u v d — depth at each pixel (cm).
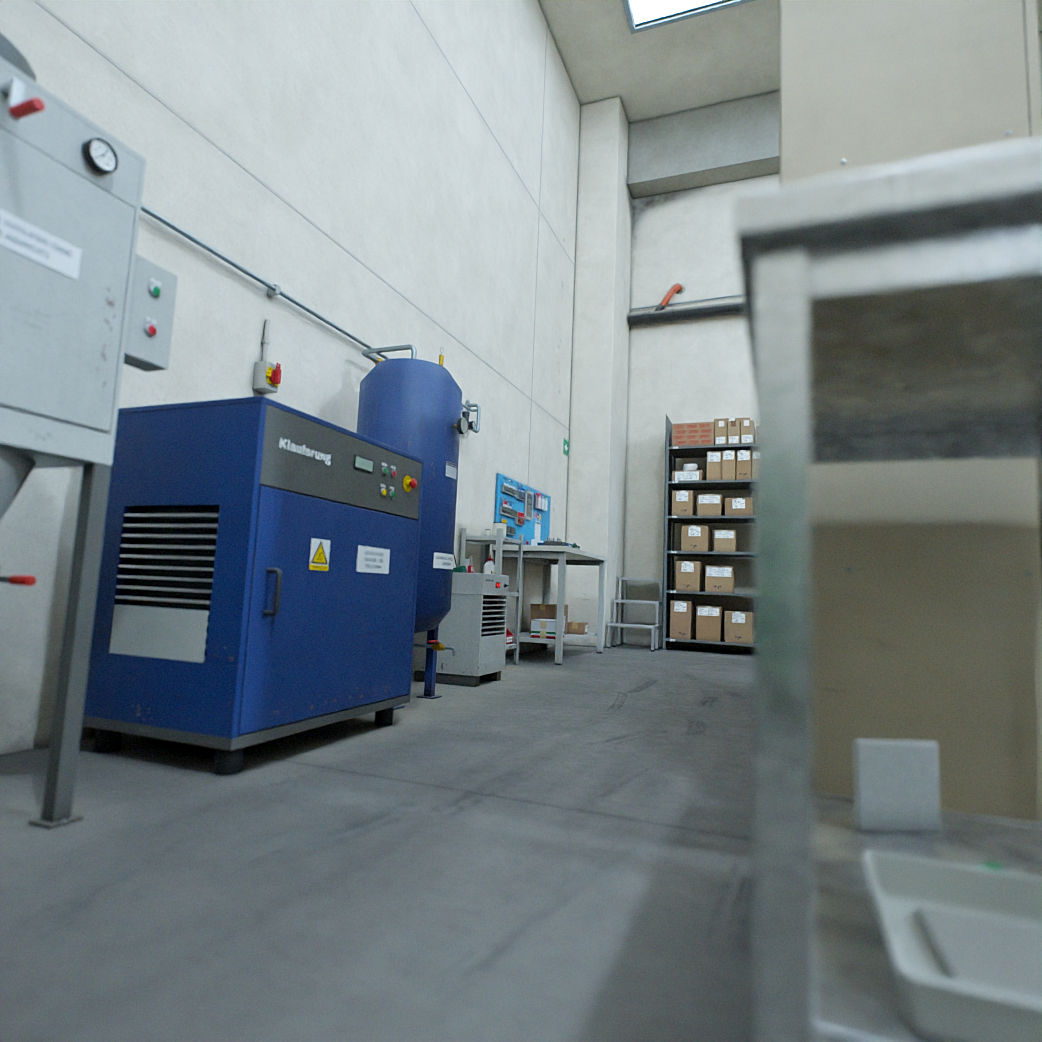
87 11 216.4
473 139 488.0
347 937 100.9
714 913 113.6
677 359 751.6
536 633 506.4
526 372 588.3
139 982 87.5
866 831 104.8
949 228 56.7
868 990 61.6
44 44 203.7
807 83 154.6
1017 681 126.2
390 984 89.5
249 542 182.4
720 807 171.5
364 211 360.0
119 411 207.8
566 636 538.9
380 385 305.3
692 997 89.4
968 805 126.6
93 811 149.4
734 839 149.1
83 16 215.1
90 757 192.8
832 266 59.8
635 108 750.4
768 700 56.4
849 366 91.4
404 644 256.7
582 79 711.3
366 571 233.1
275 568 187.6
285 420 195.7
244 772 184.4
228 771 181.2
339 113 339.8
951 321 75.7
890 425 120.3
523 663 490.7
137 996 84.6
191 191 254.4
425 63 422.3
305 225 315.3
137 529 205.7
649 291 773.6
